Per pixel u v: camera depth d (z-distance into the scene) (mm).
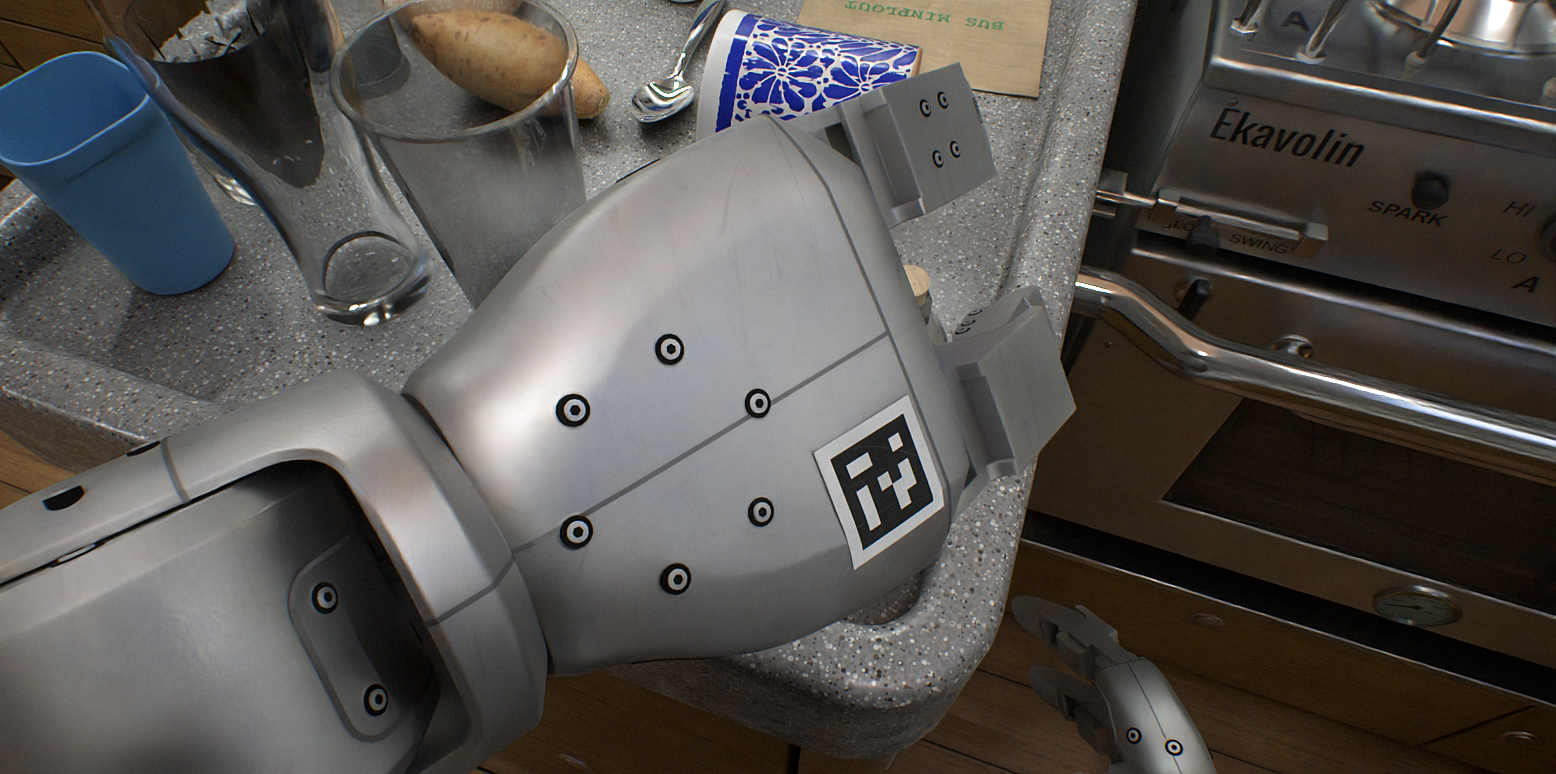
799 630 145
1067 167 446
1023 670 1242
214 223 434
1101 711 497
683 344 130
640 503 126
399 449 109
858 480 145
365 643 111
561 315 124
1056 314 395
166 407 371
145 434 365
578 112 494
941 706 338
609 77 536
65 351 426
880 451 148
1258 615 981
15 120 388
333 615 108
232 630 97
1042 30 554
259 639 99
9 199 441
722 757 557
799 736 367
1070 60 502
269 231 468
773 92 417
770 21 434
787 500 139
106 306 441
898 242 459
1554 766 1030
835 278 145
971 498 179
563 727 698
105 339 429
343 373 122
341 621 109
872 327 148
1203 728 1196
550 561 120
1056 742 1188
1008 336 188
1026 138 502
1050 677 587
